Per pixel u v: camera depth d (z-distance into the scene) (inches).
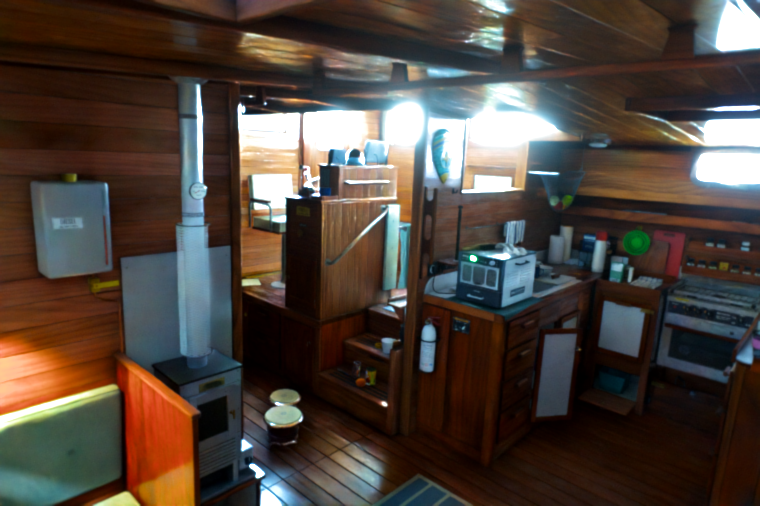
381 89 65.74
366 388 137.86
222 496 83.51
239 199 88.98
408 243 123.88
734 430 95.25
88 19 41.42
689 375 155.15
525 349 121.21
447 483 111.33
